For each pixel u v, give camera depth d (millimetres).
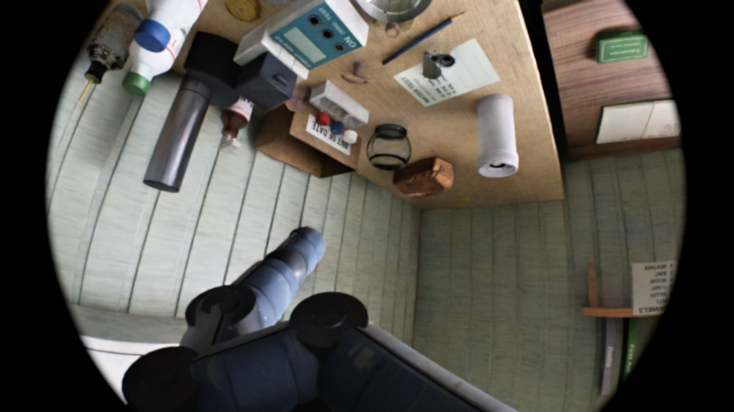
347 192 914
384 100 546
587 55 517
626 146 797
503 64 417
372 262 975
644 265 572
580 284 843
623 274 777
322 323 58
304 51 392
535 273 940
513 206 1060
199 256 535
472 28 364
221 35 422
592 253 848
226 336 65
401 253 1124
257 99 420
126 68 452
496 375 905
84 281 375
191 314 71
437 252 1195
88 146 400
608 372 577
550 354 829
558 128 1043
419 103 541
